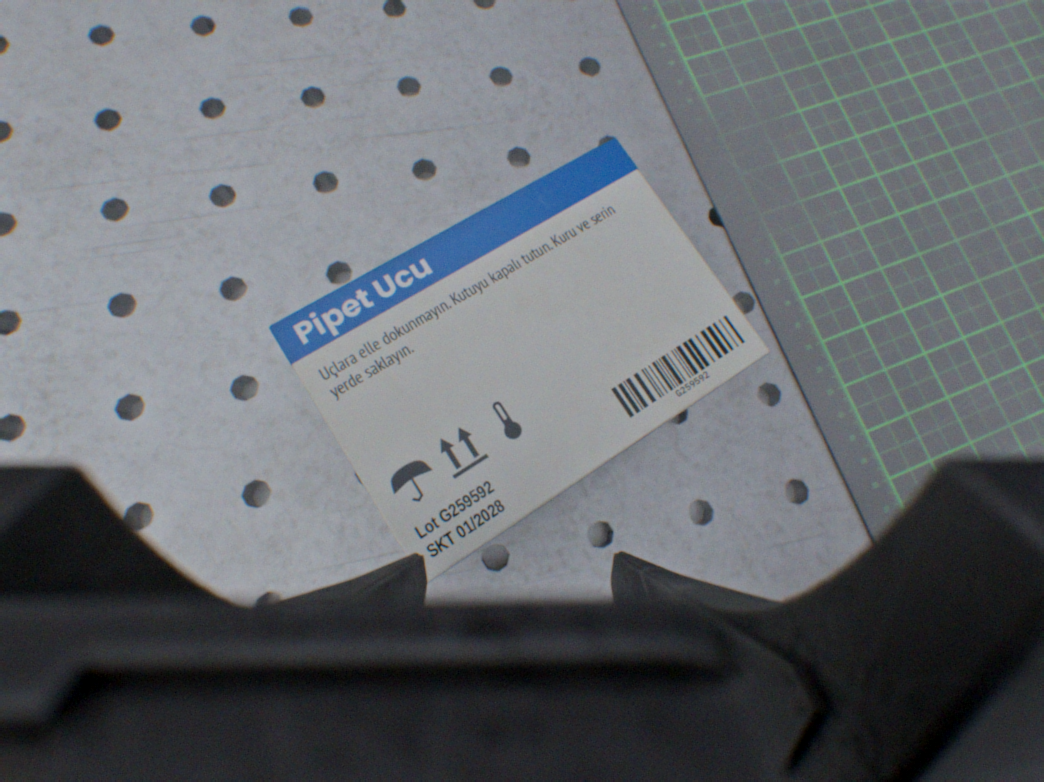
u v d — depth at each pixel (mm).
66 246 264
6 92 276
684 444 272
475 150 293
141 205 271
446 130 294
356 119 290
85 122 277
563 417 167
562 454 165
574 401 169
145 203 271
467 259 174
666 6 319
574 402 168
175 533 244
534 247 177
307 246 275
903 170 312
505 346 170
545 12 313
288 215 277
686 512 266
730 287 291
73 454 247
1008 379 292
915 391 286
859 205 305
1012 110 326
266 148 283
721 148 304
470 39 305
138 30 289
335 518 251
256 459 253
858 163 310
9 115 274
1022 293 303
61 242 264
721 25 319
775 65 317
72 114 277
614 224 181
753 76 315
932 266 301
